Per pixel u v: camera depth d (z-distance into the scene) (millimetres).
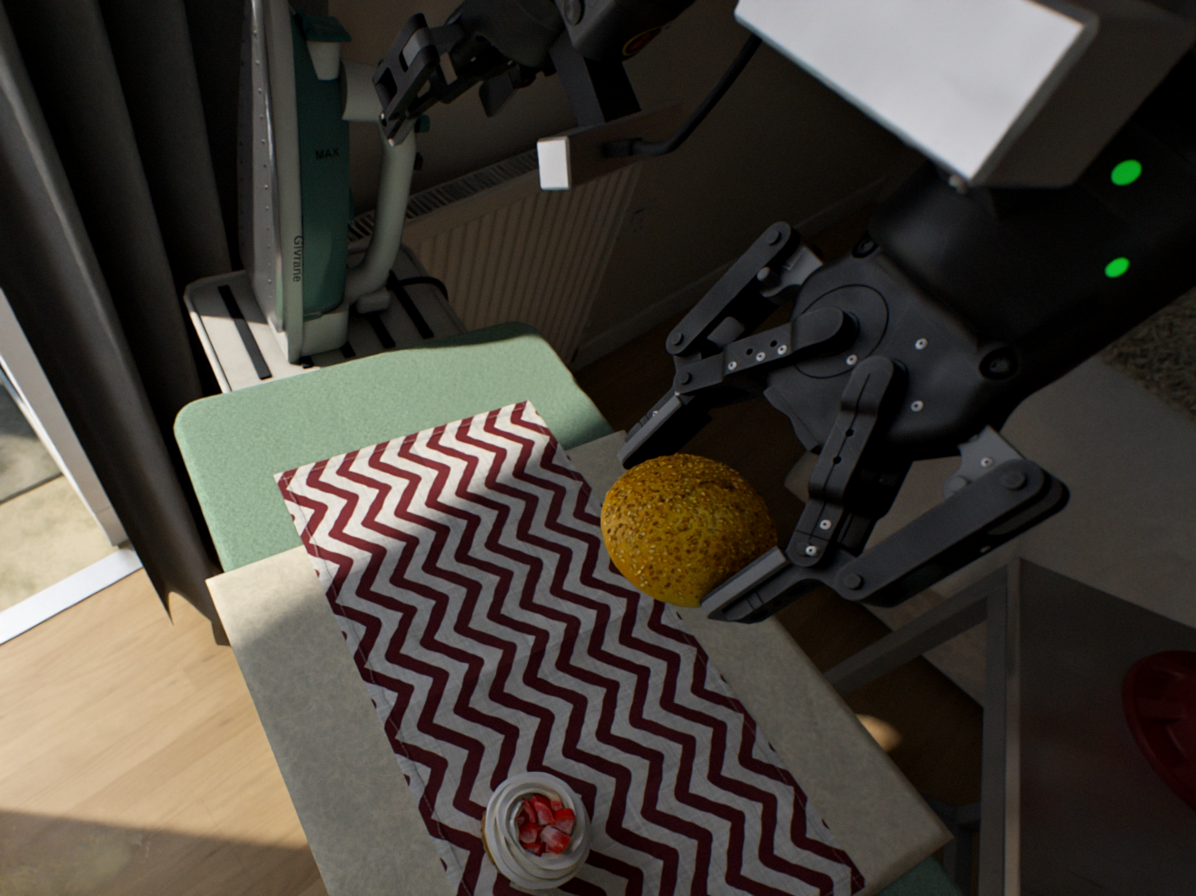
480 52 397
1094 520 1069
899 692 1524
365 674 478
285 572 515
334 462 572
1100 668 730
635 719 479
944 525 193
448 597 516
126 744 1313
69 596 1454
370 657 485
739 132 1602
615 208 1333
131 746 1312
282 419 593
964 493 190
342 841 422
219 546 525
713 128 1516
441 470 578
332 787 438
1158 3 131
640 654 506
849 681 1066
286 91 495
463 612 510
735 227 1980
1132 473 1031
